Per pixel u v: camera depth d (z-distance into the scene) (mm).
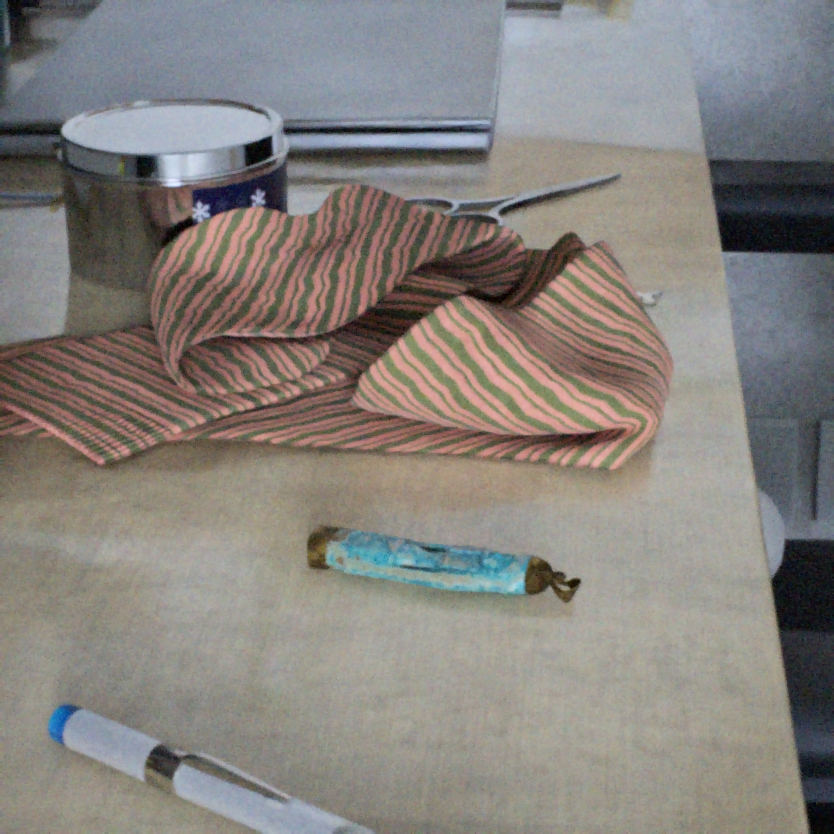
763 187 1186
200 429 632
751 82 1582
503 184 874
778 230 1212
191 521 583
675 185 867
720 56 1577
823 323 1646
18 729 484
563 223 823
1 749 476
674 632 519
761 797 451
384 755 470
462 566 537
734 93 1586
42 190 881
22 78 1063
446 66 991
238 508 590
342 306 701
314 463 617
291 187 877
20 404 649
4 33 1116
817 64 1573
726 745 470
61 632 526
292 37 1055
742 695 490
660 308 732
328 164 907
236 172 748
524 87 1023
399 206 773
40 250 807
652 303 735
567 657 509
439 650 513
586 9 1183
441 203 847
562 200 851
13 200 869
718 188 1188
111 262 758
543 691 494
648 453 619
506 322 623
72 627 528
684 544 563
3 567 560
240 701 493
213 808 446
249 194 756
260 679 502
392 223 748
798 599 1145
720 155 1605
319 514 585
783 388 1669
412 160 910
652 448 622
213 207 749
